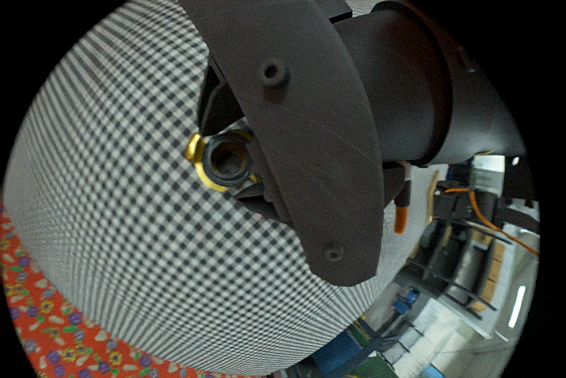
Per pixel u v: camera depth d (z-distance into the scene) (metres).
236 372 0.227
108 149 0.053
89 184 0.054
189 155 0.057
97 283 0.080
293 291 0.159
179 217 0.094
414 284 1.490
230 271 0.124
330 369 0.913
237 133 0.068
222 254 0.116
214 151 0.076
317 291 0.174
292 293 0.159
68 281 0.060
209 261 0.114
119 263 0.086
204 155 0.067
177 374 0.145
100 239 0.073
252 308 0.150
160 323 0.123
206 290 0.124
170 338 0.136
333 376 0.455
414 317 3.206
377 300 2.181
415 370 1.835
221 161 0.089
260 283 0.139
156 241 0.094
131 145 0.061
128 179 0.070
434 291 1.116
